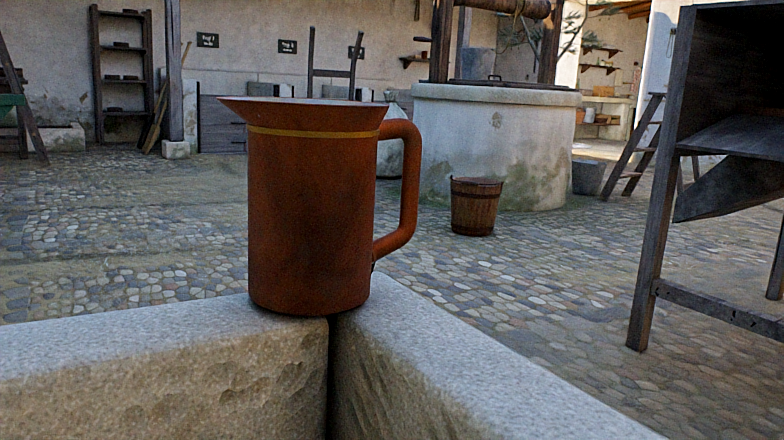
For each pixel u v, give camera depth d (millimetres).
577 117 9755
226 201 3603
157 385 293
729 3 1448
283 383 335
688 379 1627
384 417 316
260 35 6952
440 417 270
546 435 234
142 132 5953
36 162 4688
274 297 331
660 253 1728
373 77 7946
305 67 7365
